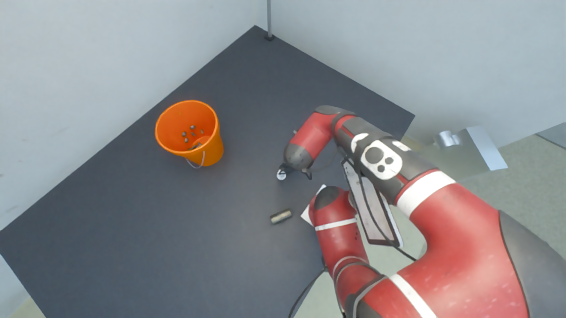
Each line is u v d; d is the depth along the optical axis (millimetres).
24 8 714
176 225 954
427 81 1466
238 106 1216
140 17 1020
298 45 1934
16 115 851
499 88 1240
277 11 1786
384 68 1589
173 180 1036
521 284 192
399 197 313
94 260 893
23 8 712
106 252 906
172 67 1329
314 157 532
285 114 1200
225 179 1043
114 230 941
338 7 1449
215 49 1546
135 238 930
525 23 981
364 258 551
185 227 952
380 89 1756
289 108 1217
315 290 1476
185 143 1048
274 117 1191
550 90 1108
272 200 1007
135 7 979
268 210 988
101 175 1039
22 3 704
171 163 1071
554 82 1075
